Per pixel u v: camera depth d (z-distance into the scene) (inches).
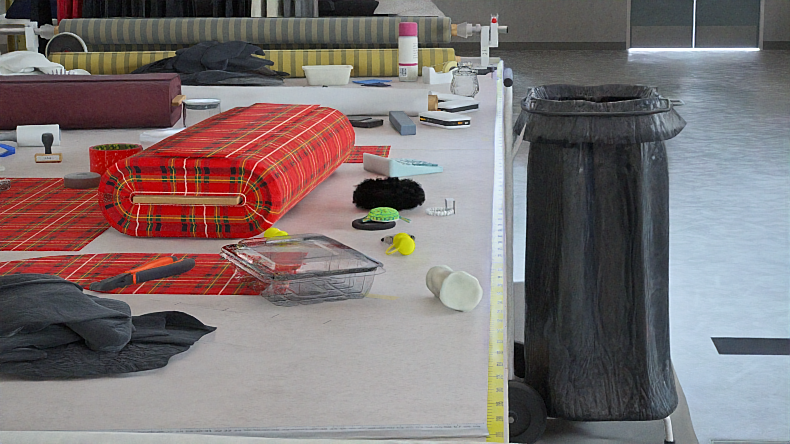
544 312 156.08
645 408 155.13
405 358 70.21
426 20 215.65
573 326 154.49
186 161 96.66
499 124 154.43
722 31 682.58
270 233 95.16
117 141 144.41
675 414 169.79
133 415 62.26
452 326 75.82
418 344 72.57
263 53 194.59
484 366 68.81
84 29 218.74
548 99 164.38
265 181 96.05
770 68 589.50
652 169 154.32
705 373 186.09
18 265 90.38
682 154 366.85
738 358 192.46
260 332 75.00
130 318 70.00
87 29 218.71
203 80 191.22
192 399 64.32
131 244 96.51
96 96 151.00
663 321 157.12
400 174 121.82
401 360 69.89
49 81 154.06
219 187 96.72
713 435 163.31
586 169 152.29
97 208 108.92
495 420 61.16
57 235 99.28
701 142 387.16
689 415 169.40
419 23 215.38
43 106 150.76
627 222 153.78
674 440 159.45
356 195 107.40
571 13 683.95
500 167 126.41
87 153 136.69
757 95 494.77
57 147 140.70
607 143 153.37
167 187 97.22
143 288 84.25
